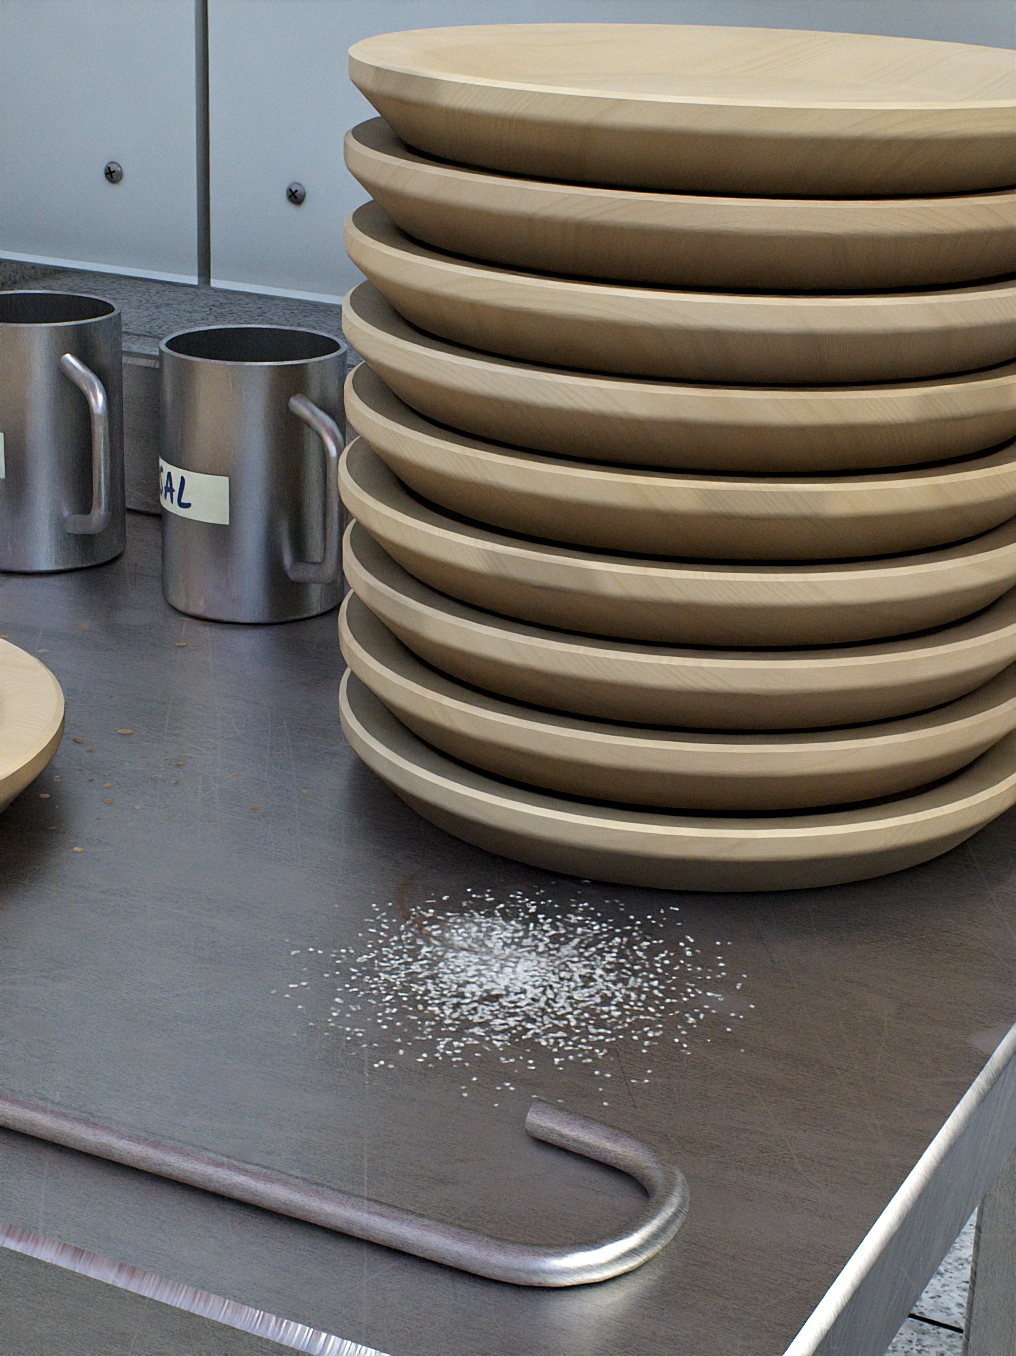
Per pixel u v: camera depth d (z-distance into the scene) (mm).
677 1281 456
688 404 564
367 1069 528
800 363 568
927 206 556
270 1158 492
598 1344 436
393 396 648
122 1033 539
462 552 599
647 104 543
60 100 911
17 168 929
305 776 684
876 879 631
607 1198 482
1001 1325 811
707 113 541
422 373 596
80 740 704
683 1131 507
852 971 580
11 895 605
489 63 678
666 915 606
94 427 811
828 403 565
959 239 565
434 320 602
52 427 834
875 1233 475
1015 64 665
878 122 544
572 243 566
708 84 685
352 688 689
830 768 598
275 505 794
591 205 555
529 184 562
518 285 568
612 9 800
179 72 883
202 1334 447
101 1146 485
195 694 744
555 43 700
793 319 555
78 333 829
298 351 832
